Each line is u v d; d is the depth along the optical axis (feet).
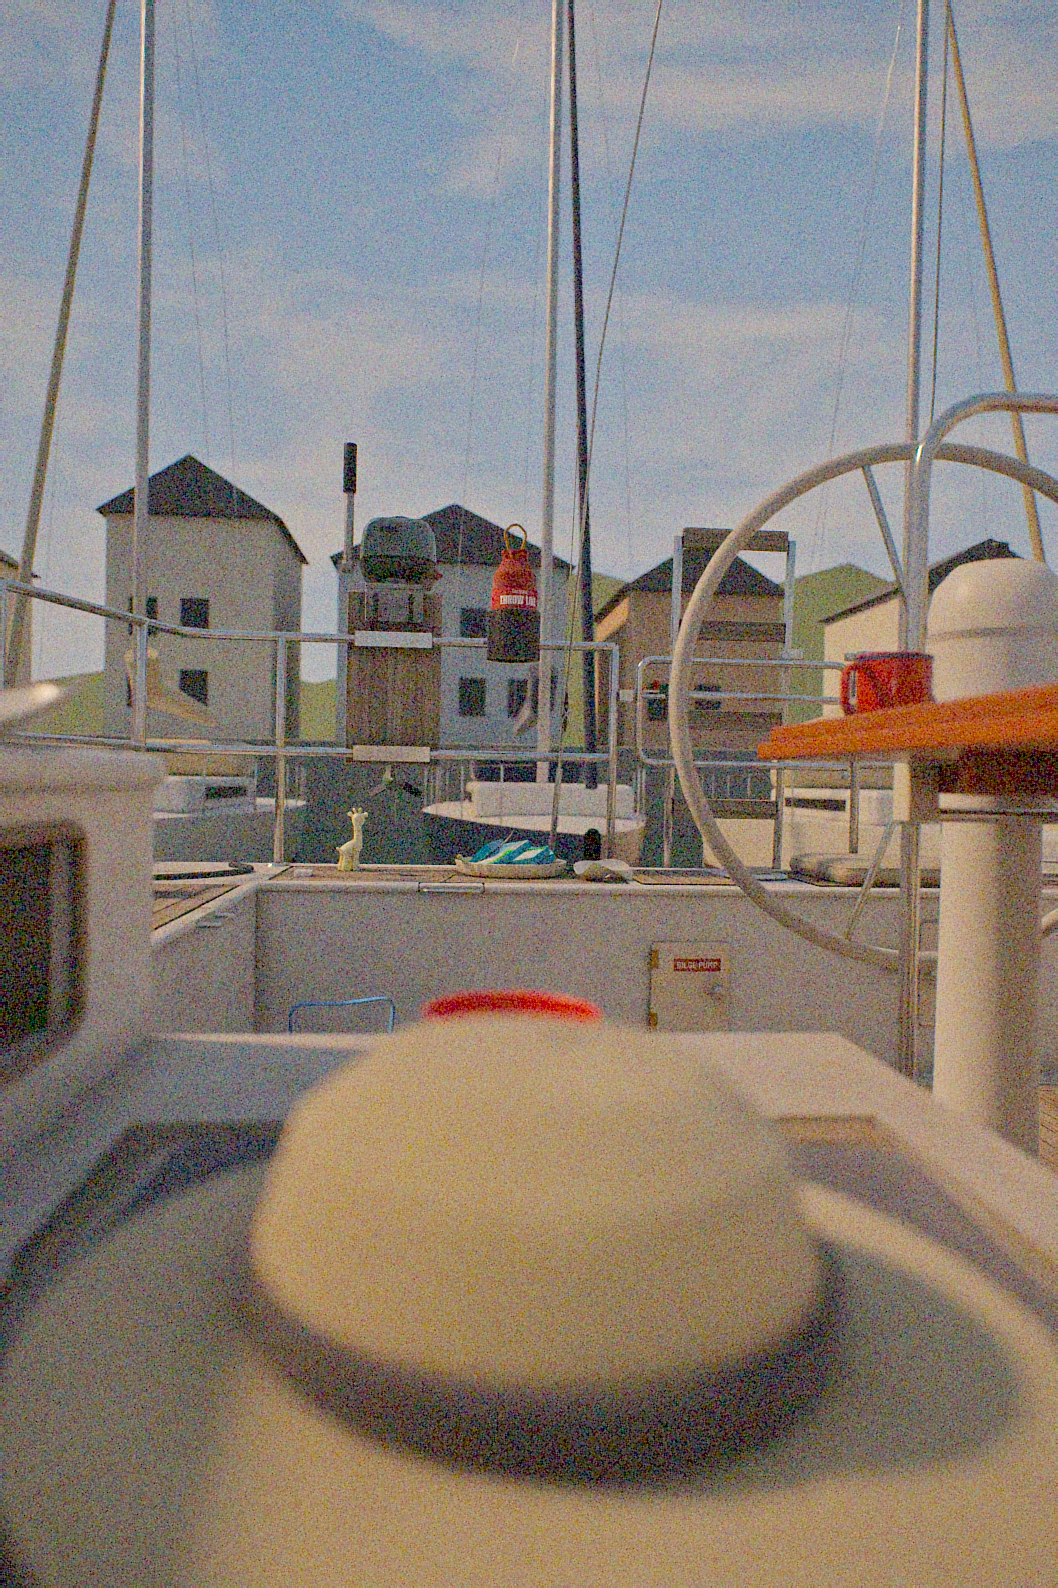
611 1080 0.985
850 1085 2.597
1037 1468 0.852
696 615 5.271
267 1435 0.853
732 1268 0.874
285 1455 0.828
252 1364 0.949
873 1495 0.801
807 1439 0.857
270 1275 0.977
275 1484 0.798
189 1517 0.770
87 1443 0.858
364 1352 0.856
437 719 8.839
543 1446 0.786
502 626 8.292
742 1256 0.885
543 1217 0.850
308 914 7.359
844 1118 2.362
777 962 7.685
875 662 3.565
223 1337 0.997
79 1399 0.918
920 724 2.830
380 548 8.888
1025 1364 1.009
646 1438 0.792
